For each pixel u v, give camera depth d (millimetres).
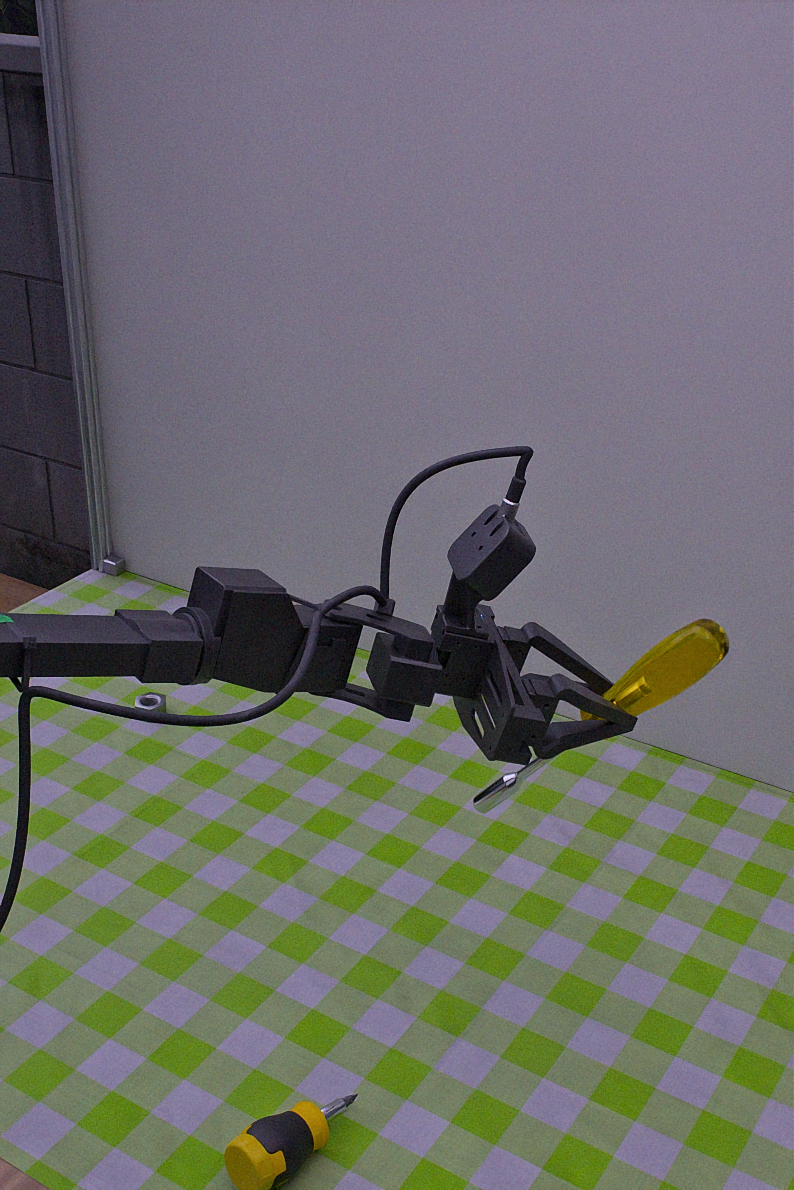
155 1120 941
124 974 1066
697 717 1317
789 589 1213
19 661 723
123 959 1081
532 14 1140
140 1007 1035
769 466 1179
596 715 895
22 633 730
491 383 1298
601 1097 964
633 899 1153
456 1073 982
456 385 1321
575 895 1156
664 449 1227
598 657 1352
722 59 1071
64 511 2930
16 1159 911
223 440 1513
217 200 1391
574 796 1281
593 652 1353
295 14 1261
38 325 2754
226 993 1049
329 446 1435
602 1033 1018
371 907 1139
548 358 1255
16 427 2908
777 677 1253
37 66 2486
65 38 1415
